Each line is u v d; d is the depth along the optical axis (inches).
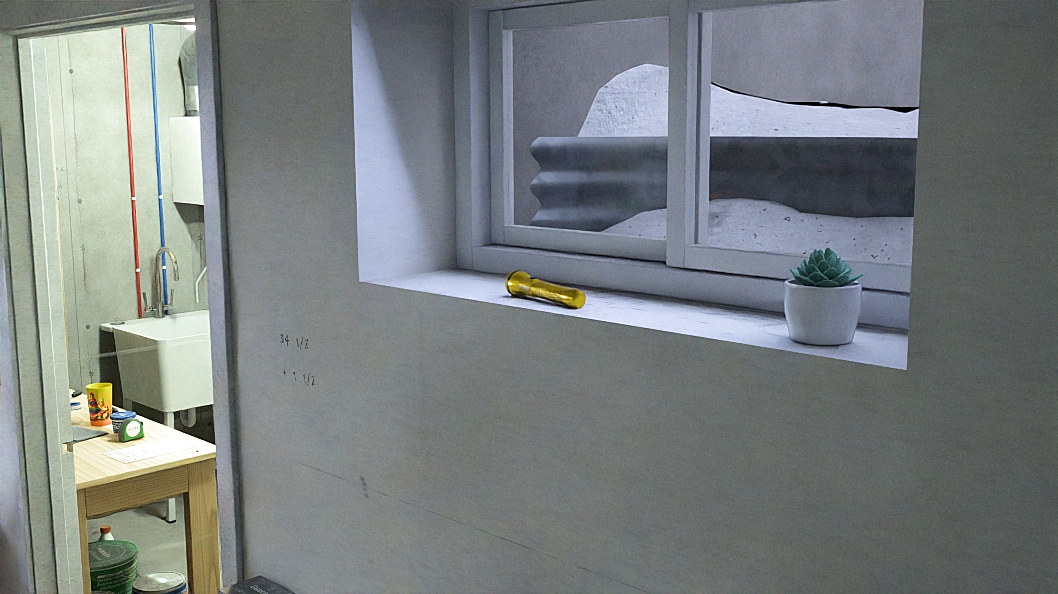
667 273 61.95
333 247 70.42
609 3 64.73
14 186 107.91
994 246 41.10
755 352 48.99
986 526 42.50
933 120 42.19
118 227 215.51
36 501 112.59
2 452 115.88
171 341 199.17
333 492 73.50
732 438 50.37
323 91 69.32
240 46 75.39
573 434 57.39
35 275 109.80
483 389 61.90
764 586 50.04
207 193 79.55
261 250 76.39
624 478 55.25
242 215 77.62
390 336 67.30
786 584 49.20
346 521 72.81
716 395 50.73
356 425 70.82
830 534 47.35
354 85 67.20
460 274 71.62
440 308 63.73
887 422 44.91
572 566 58.52
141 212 218.45
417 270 72.10
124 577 138.66
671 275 61.77
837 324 48.36
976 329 41.92
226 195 78.82
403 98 69.87
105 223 213.64
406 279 69.55
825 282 47.90
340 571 73.96
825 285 48.23
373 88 68.19
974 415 42.34
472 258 73.22
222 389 81.16
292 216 73.27
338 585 74.32
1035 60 39.35
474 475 63.26
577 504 57.75
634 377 54.06
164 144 220.31
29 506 112.21
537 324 58.34
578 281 66.74
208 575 133.58
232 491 81.82
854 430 46.00
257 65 74.19
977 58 40.77
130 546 142.74
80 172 209.26
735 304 58.99
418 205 71.60
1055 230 39.51
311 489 75.33
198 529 132.00
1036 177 39.77
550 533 59.41
